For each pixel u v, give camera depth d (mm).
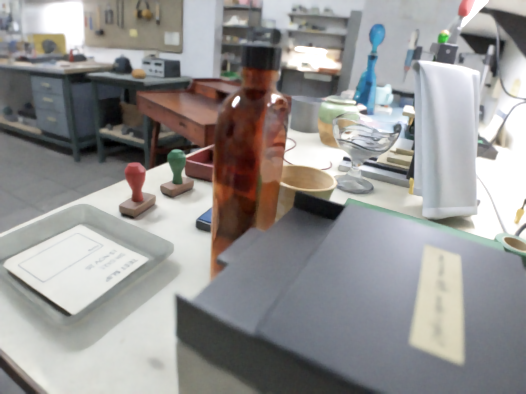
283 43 5804
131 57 3018
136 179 386
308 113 851
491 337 130
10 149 3020
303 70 5235
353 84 2797
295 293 148
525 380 109
